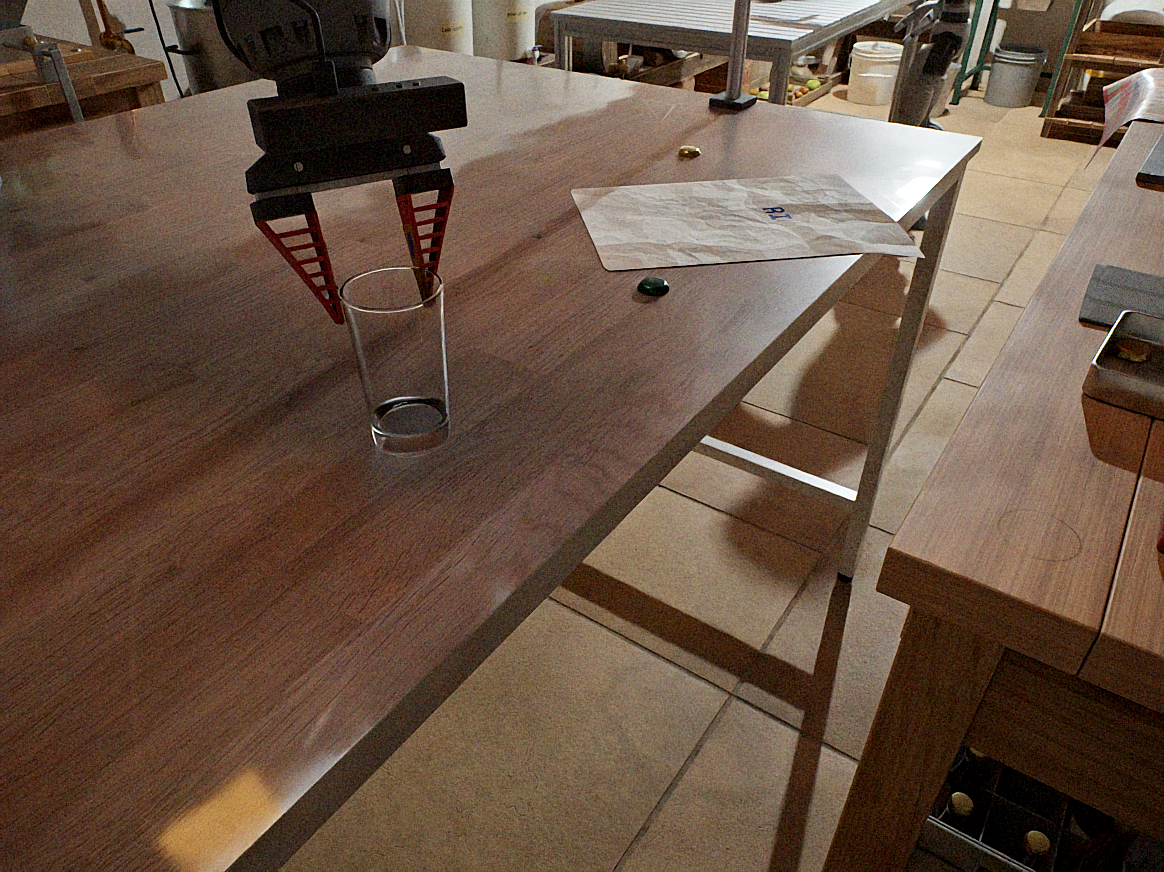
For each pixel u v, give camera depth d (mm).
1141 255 928
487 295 822
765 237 934
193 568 518
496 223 973
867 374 2433
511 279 851
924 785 658
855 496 1654
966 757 1153
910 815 684
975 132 4381
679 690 1540
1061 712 569
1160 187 1105
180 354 731
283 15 489
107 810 390
